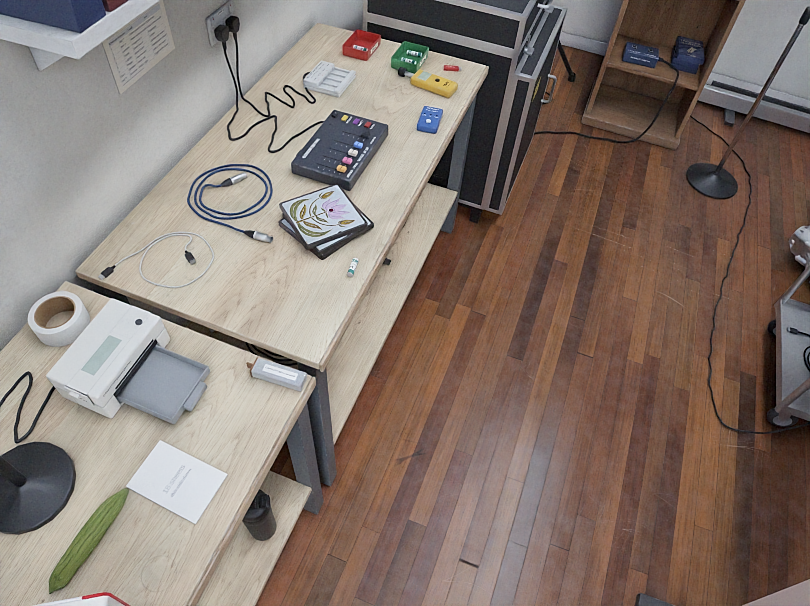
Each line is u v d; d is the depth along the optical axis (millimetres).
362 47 1930
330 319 1291
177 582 953
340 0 2199
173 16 1381
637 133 2980
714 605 1680
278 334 1259
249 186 1526
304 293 1329
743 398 2114
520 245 2503
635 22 2910
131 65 1305
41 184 1178
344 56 1924
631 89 3177
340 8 2222
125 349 1112
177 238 1405
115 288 1314
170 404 1129
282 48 1917
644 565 1742
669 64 2790
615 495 1870
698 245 2572
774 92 3270
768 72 3216
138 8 927
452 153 2199
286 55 1909
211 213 1461
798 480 1931
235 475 1069
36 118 1112
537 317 2280
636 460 1946
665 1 2785
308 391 1186
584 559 1744
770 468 1953
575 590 1689
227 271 1353
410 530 1768
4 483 1009
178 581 954
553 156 2877
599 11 3321
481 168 2321
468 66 1932
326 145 1578
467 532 1775
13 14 854
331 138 1597
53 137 1167
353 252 1411
